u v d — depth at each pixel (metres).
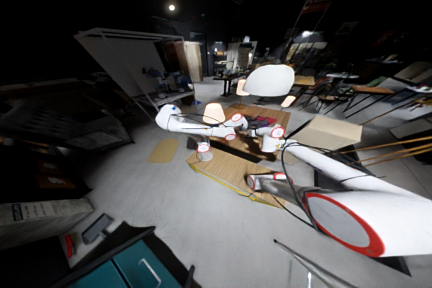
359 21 5.823
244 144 0.887
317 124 0.907
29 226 0.702
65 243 0.880
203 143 0.784
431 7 4.777
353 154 1.398
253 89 0.466
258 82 0.437
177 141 1.879
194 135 0.695
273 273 0.736
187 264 0.776
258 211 1.025
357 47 6.619
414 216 0.143
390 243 0.126
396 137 1.821
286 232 0.901
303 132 0.962
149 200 1.126
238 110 1.417
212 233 0.907
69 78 2.402
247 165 0.834
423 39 5.426
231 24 6.132
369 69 4.653
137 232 0.924
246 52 3.934
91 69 2.904
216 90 4.455
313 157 0.349
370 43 6.220
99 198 1.154
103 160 1.578
